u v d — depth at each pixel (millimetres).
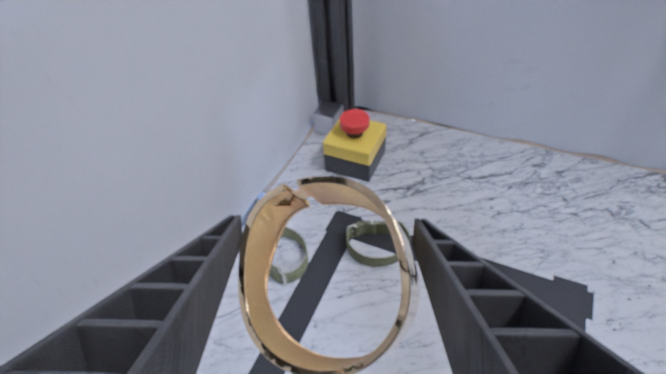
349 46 604
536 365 85
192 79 396
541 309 92
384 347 125
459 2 518
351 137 563
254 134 523
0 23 237
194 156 424
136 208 369
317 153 628
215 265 117
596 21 469
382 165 600
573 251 478
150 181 376
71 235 318
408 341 422
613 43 474
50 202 295
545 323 91
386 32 586
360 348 421
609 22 463
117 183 342
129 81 328
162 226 406
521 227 507
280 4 494
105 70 306
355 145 552
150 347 76
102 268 354
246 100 487
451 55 570
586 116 544
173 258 114
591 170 562
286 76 551
